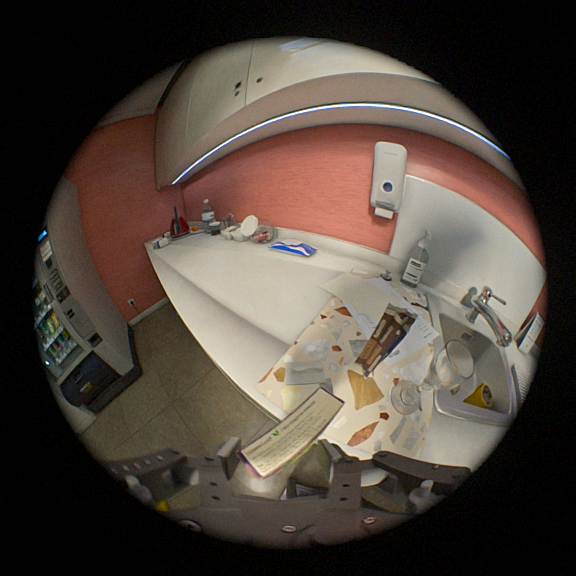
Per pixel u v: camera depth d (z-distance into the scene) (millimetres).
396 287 418
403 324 138
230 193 829
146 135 434
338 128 321
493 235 150
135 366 741
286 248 585
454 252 304
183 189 1199
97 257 635
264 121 315
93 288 509
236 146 550
